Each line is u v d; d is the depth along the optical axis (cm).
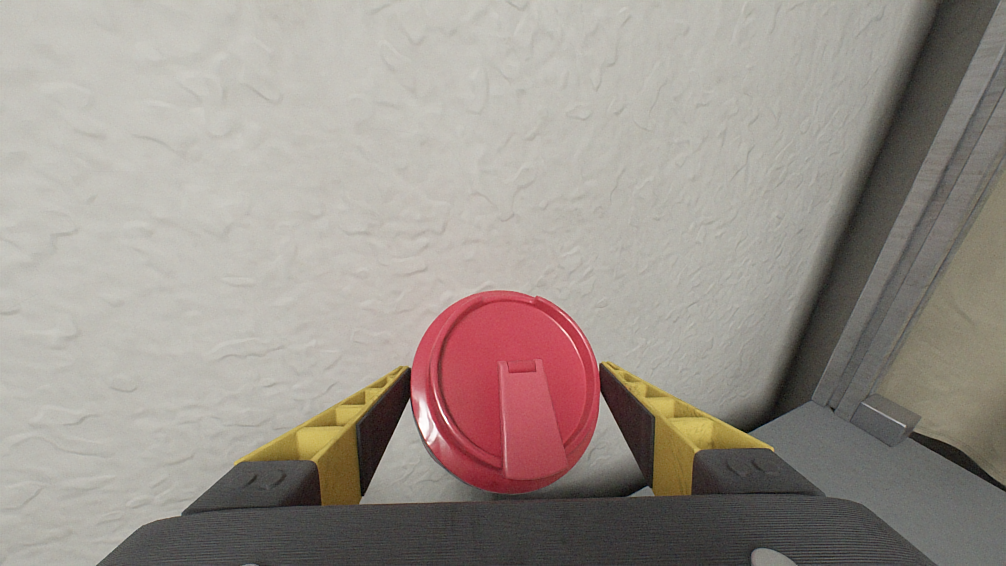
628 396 10.7
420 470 33.0
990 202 30.5
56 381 19.3
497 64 21.3
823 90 33.2
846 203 42.6
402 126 20.7
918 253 32.2
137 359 20.3
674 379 43.7
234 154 18.3
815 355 51.9
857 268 45.1
